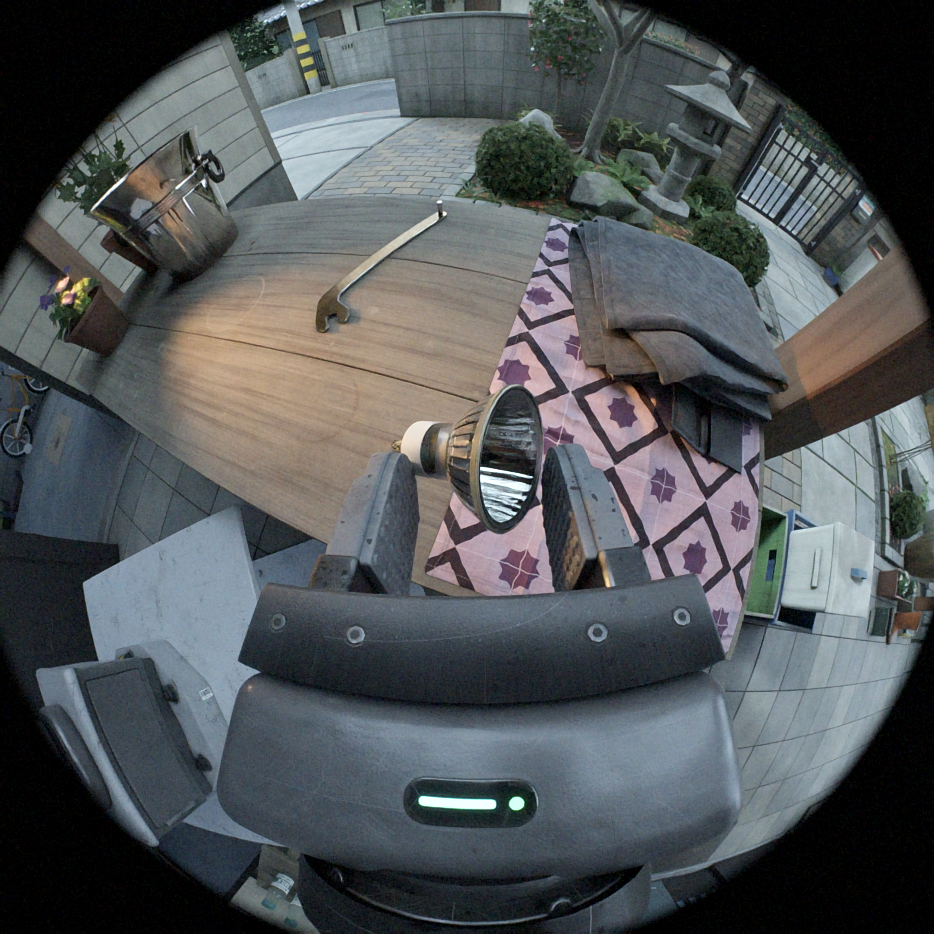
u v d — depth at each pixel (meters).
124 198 0.139
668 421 0.240
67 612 0.529
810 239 1.301
